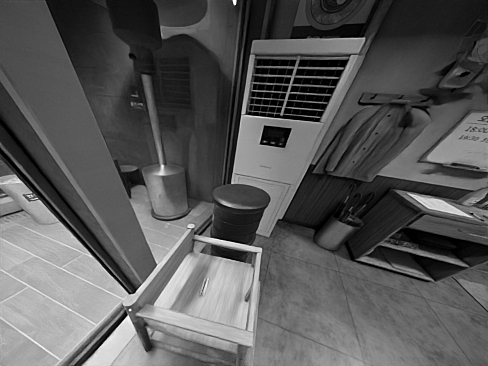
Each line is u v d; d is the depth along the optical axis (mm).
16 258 1115
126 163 2231
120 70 1451
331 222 1408
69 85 270
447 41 798
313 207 1644
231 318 540
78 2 1235
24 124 269
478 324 1021
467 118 922
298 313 972
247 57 1031
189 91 1360
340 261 1398
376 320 980
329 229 1429
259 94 938
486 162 1006
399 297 1138
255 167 1169
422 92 926
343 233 1348
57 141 281
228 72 1184
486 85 838
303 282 1171
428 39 812
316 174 1426
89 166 342
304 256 1409
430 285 1261
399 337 909
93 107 1819
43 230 1378
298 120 903
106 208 413
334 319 961
